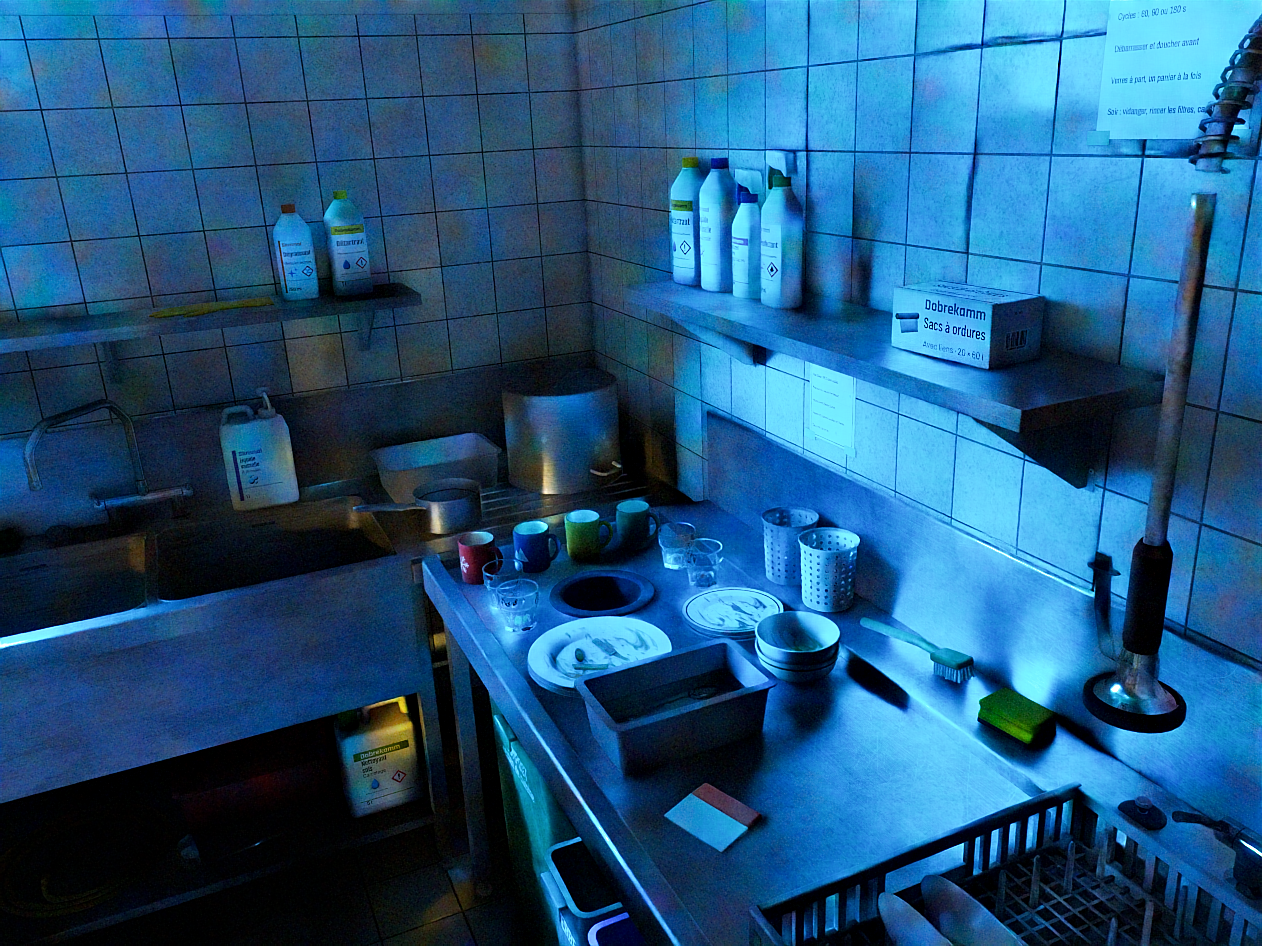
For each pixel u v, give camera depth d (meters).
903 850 1.232
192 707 2.222
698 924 1.268
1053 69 1.402
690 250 2.143
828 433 2.047
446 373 2.967
